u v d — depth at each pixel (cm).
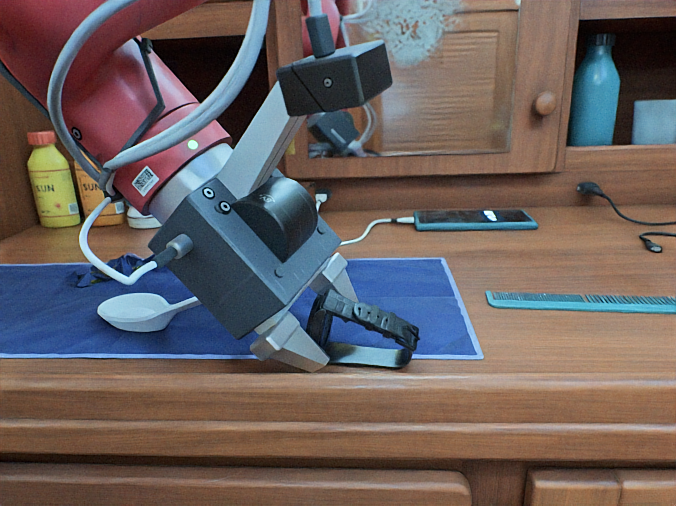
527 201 72.9
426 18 63.6
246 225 29.1
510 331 37.4
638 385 26.4
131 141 27.3
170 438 28.8
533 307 40.7
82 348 37.2
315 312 32.0
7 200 68.5
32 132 68.5
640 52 88.9
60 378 28.8
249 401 28.1
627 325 37.6
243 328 30.9
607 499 28.1
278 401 28.0
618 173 70.8
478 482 30.3
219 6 66.9
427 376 27.5
